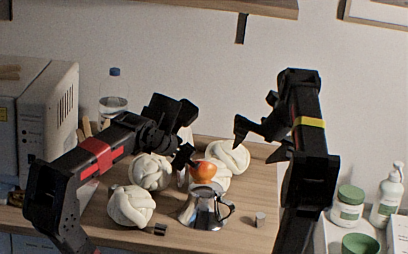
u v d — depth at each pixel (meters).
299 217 1.207
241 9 1.539
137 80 1.910
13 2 1.823
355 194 1.812
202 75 1.868
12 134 1.638
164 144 1.335
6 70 1.719
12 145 1.656
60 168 1.112
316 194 1.171
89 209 1.706
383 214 1.828
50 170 1.119
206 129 1.968
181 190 1.806
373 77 1.780
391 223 1.784
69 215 1.134
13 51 1.915
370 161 1.934
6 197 1.698
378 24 1.670
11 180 1.746
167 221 1.682
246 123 1.420
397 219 1.796
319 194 1.171
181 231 1.650
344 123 1.878
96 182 1.791
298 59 1.790
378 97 1.812
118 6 1.786
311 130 1.180
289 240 1.264
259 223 1.671
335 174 1.142
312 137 1.169
